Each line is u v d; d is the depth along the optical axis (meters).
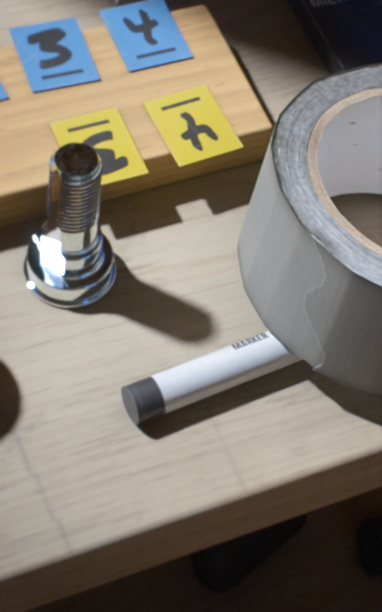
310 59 0.597
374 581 0.915
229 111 0.552
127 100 0.548
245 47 0.596
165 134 0.541
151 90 0.553
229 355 0.501
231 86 0.559
